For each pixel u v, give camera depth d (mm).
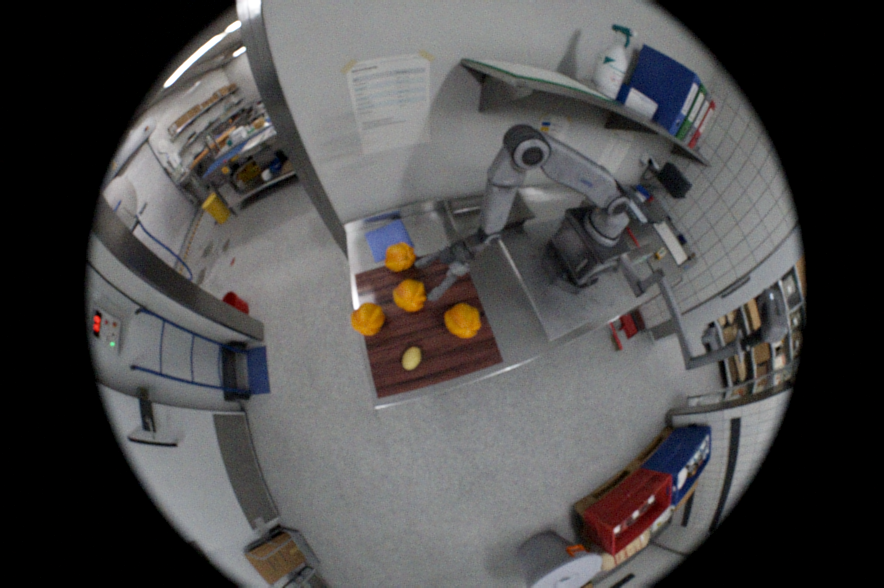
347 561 671
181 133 1151
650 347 1460
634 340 1496
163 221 1368
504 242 767
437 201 800
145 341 388
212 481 435
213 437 687
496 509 996
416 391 574
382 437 1225
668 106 263
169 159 1080
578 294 688
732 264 522
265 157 1963
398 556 771
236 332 1184
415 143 582
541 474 1102
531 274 715
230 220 2081
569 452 1157
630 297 702
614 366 1412
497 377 1410
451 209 820
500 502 1022
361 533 856
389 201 772
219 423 813
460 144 628
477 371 600
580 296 685
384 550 792
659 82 224
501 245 774
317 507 917
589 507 811
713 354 216
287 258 1783
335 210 715
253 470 880
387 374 590
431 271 727
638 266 768
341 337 1501
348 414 1277
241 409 1176
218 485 461
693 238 829
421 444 1217
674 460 645
